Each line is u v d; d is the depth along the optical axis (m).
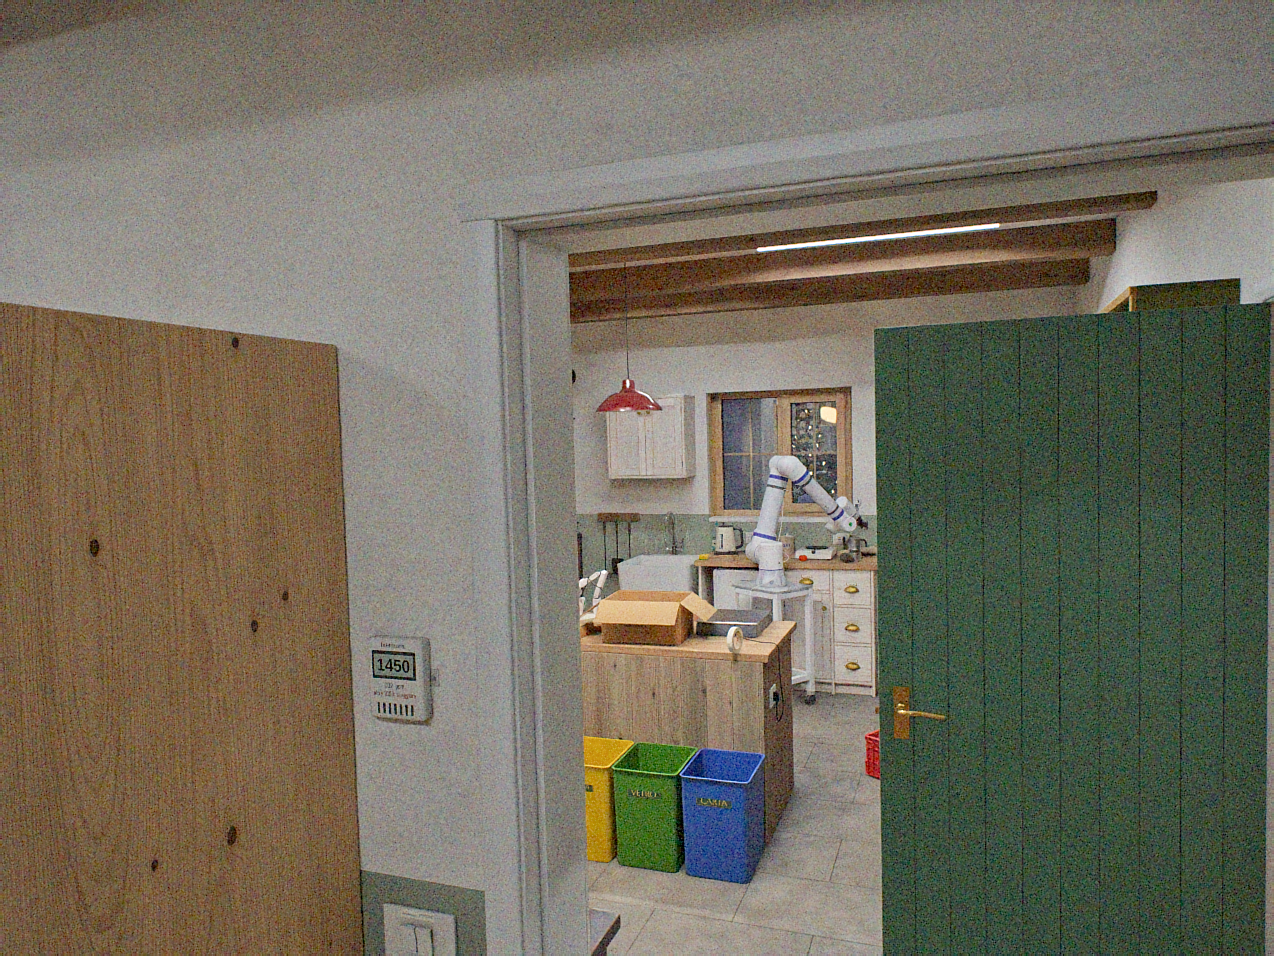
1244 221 2.384
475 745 1.241
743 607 6.320
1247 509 2.212
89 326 0.918
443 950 1.269
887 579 2.525
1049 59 0.944
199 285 1.365
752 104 1.056
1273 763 2.263
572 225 1.193
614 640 4.175
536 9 1.145
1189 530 2.258
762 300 6.007
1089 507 2.335
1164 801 2.314
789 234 3.942
